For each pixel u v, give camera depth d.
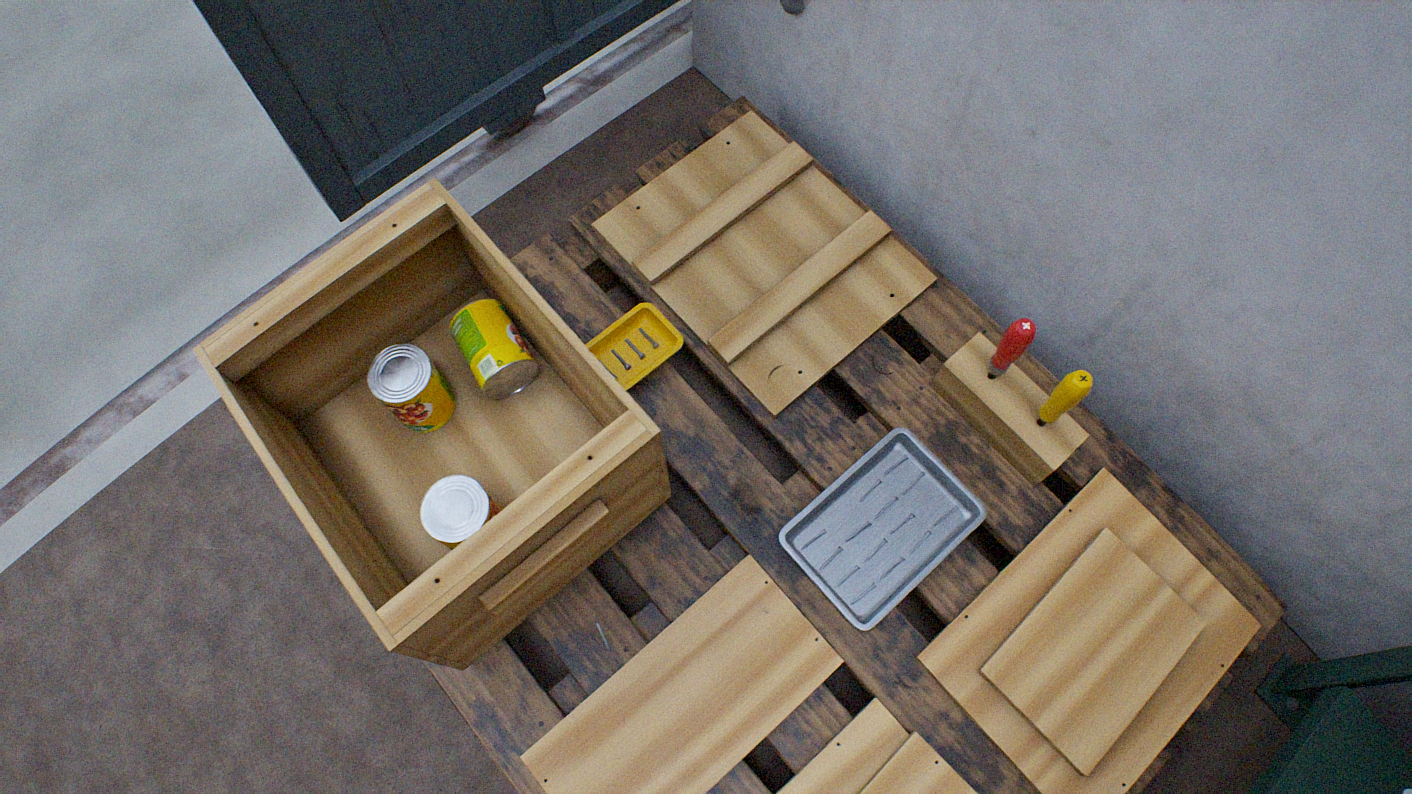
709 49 1.379
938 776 0.892
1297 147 0.679
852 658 0.968
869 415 1.102
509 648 0.973
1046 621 0.952
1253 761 1.036
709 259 1.151
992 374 1.015
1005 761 0.925
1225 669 0.943
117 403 1.223
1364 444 0.811
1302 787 0.874
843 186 1.210
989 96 0.950
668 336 1.112
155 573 1.134
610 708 0.934
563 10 1.266
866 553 1.009
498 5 1.181
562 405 1.029
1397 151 0.603
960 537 0.989
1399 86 0.569
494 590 0.766
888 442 1.037
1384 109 0.591
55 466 1.186
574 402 1.031
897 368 1.103
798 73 1.224
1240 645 0.953
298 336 0.905
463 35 1.179
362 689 1.079
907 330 1.269
